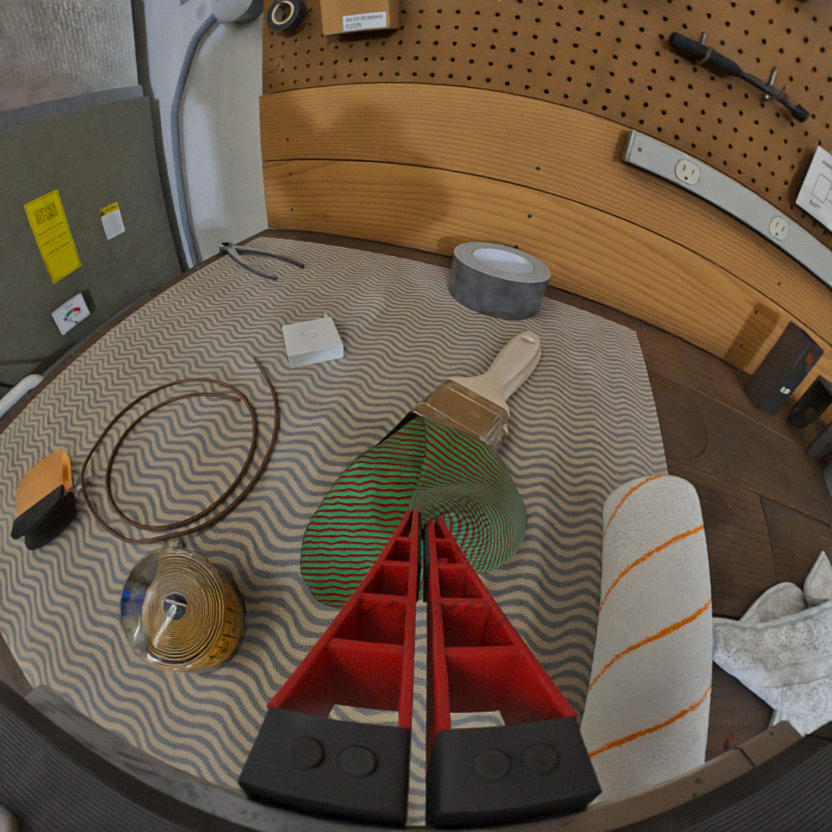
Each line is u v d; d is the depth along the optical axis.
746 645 0.117
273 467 0.216
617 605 0.130
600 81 0.234
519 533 0.167
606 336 0.378
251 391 0.261
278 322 0.333
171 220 0.649
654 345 0.387
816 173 0.145
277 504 0.198
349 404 0.261
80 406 0.229
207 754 0.090
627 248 0.374
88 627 0.116
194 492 0.195
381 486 0.170
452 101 0.323
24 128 0.186
